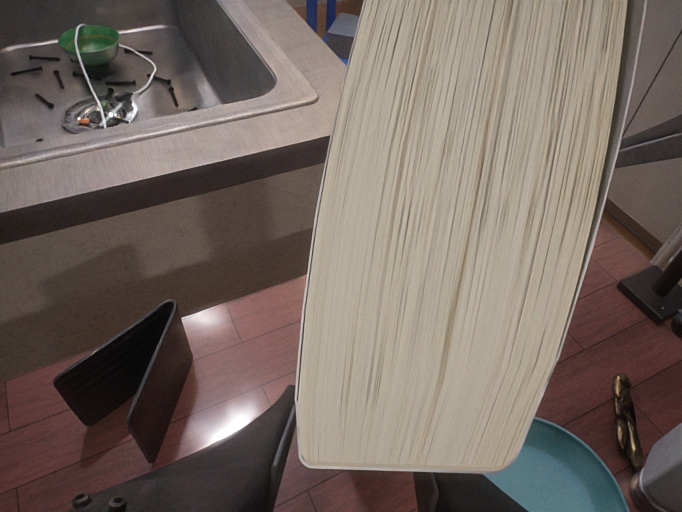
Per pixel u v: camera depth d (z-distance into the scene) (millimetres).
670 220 1576
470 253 70
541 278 70
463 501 95
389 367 66
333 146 73
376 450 64
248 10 838
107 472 431
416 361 66
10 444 442
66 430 453
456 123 75
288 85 694
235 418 468
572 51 79
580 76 78
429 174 73
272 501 101
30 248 553
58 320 644
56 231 553
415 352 67
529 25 79
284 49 765
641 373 523
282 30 806
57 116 943
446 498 97
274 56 745
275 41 774
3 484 421
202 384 489
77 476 428
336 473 441
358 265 69
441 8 80
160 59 1100
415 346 67
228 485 89
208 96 1015
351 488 433
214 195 614
